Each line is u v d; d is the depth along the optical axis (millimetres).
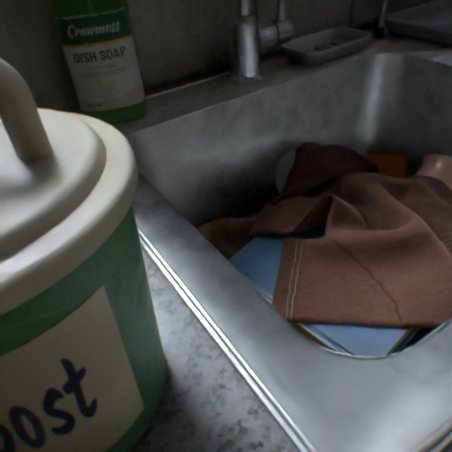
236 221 552
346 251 397
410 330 359
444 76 571
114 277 146
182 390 224
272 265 434
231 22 528
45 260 111
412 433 194
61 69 514
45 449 158
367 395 210
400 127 659
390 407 204
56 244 115
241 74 561
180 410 215
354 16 719
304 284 400
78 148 146
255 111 556
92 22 424
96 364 151
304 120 610
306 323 377
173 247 313
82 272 129
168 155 517
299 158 567
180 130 510
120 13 431
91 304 138
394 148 682
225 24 600
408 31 655
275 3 625
